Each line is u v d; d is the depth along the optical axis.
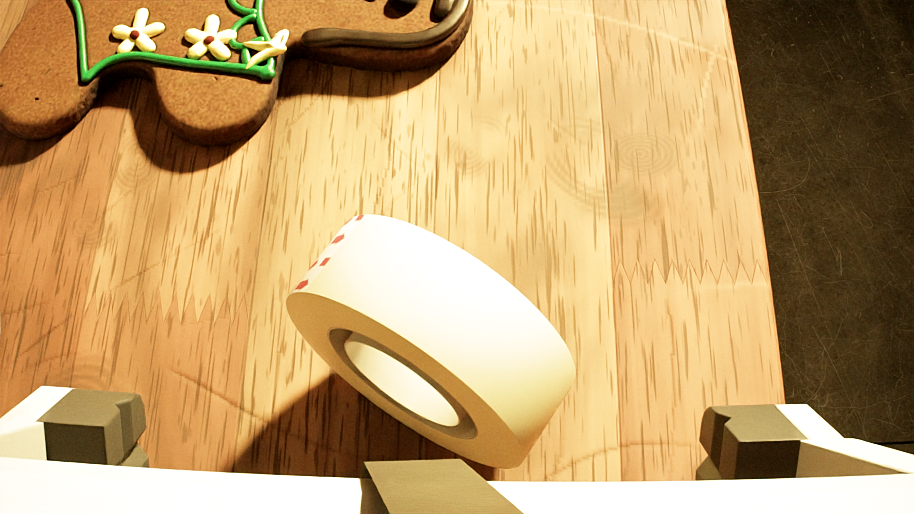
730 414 0.126
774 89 1.285
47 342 0.222
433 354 0.161
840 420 1.066
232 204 0.238
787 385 1.088
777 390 0.213
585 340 0.219
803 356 1.104
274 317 0.224
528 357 0.169
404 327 0.162
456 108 0.250
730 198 0.236
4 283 0.229
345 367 0.201
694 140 0.244
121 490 0.076
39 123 0.244
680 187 0.238
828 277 1.151
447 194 0.238
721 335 0.219
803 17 1.346
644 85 0.252
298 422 0.212
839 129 1.253
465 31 0.257
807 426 0.121
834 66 1.303
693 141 0.244
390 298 0.165
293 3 0.259
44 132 0.246
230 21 0.257
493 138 0.245
